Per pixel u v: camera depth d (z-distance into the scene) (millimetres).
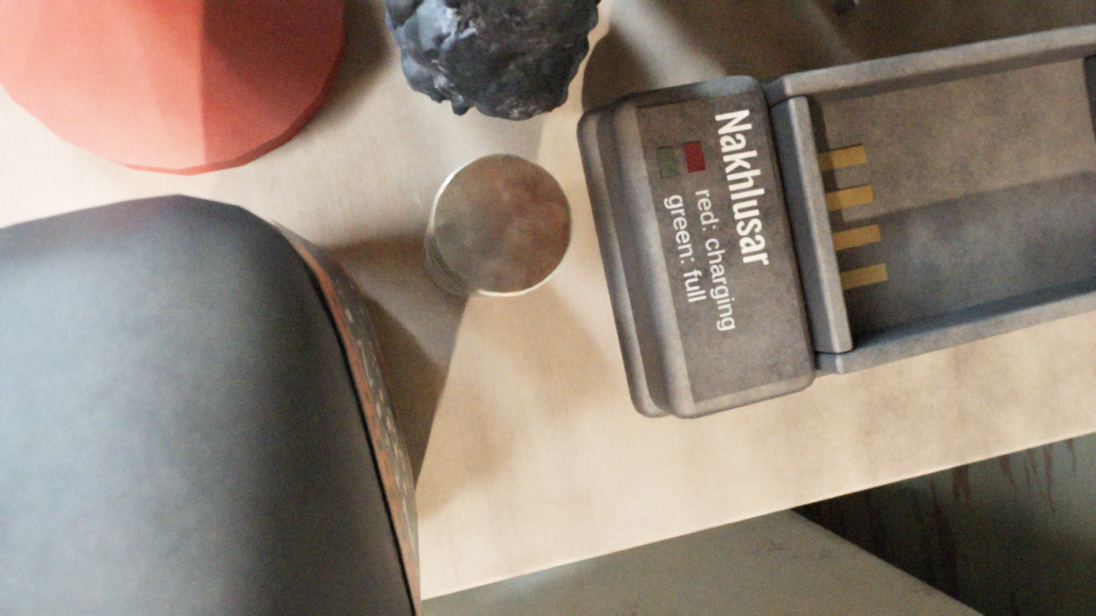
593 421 259
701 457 267
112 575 68
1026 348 293
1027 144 256
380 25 242
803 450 275
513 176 155
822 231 213
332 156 240
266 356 86
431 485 248
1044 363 294
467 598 498
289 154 237
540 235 156
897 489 596
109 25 185
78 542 69
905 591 407
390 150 243
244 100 212
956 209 251
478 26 196
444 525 250
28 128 222
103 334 80
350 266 242
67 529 69
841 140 242
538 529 256
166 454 75
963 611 379
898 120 246
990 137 253
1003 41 223
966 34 284
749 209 214
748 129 214
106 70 194
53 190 224
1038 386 294
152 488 73
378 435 136
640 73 259
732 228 213
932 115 248
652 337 218
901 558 606
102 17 184
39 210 223
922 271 249
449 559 250
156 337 81
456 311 249
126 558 69
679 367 213
